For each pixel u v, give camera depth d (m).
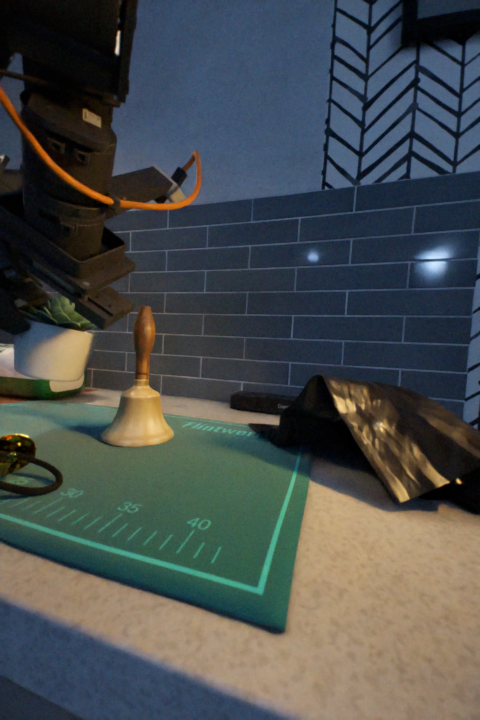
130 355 0.690
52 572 0.139
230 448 0.316
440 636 0.117
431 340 0.506
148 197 0.297
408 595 0.136
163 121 0.657
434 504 0.225
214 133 0.621
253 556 0.152
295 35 0.569
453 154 0.496
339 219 0.547
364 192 0.534
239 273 0.607
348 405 0.260
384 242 0.525
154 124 0.663
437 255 0.502
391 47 0.521
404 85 0.516
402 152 0.518
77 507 0.189
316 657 0.106
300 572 0.146
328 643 0.111
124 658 0.106
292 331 0.577
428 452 0.225
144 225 0.673
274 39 0.581
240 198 0.607
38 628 0.118
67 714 0.143
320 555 0.159
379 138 0.529
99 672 0.109
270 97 0.585
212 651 0.106
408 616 0.125
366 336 0.536
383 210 0.526
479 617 0.127
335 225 0.549
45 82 0.178
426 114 0.507
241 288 0.606
